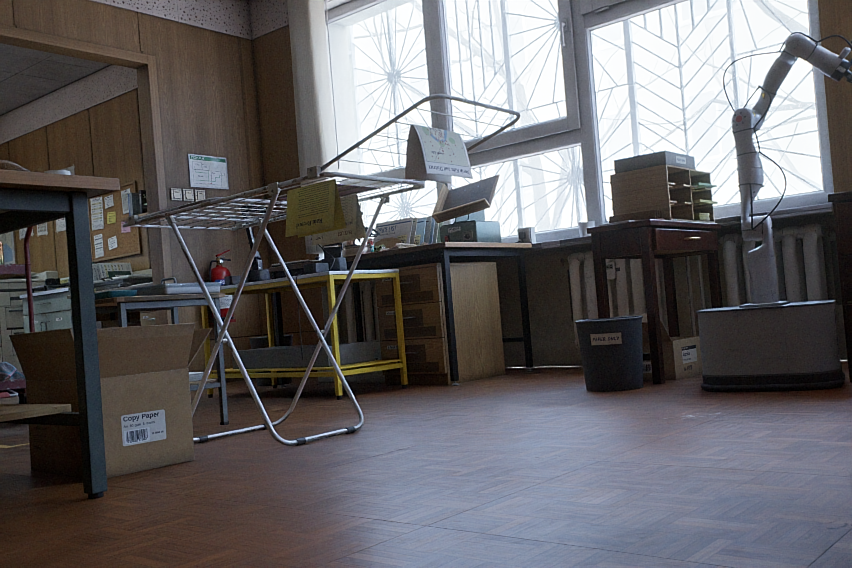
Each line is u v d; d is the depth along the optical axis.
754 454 1.934
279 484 2.024
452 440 2.488
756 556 1.205
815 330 3.004
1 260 4.196
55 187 1.995
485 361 4.600
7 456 2.980
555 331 5.037
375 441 2.591
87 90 8.036
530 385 3.988
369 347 4.401
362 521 1.588
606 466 1.923
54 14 5.331
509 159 5.179
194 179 5.991
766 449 1.983
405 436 2.646
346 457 2.336
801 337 3.007
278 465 2.297
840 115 3.865
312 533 1.530
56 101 8.414
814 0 4.035
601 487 1.714
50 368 2.453
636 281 4.533
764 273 3.229
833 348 3.031
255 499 1.872
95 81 7.939
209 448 2.742
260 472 2.212
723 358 3.126
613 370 3.445
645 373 3.798
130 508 1.893
